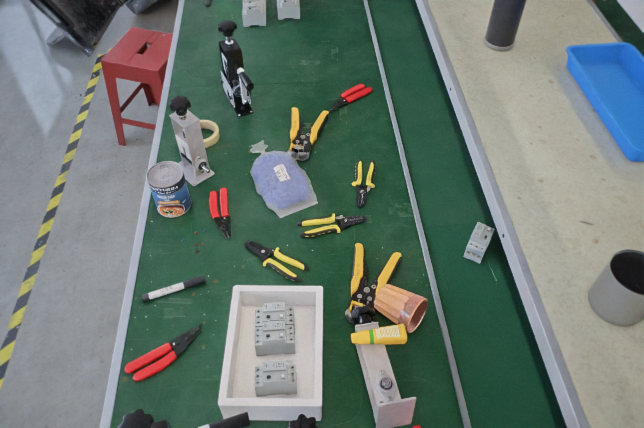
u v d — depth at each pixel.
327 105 1.692
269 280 1.278
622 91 1.182
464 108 1.148
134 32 2.483
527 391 1.107
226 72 1.618
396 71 1.806
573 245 0.919
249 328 1.182
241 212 1.412
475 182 1.482
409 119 1.650
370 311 1.140
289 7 1.977
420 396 1.100
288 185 1.428
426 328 1.198
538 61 1.259
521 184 1.009
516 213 0.964
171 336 1.185
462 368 1.139
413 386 1.114
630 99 1.164
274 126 1.628
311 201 1.437
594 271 0.885
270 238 1.358
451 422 1.067
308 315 1.203
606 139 1.089
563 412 0.766
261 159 1.475
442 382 1.119
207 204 1.430
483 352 1.162
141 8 3.400
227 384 1.038
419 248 1.339
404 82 1.768
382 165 1.523
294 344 1.114
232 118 1.652
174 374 1.130
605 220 0.954
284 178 1.425
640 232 0.937
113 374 1.128
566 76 1.223
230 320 1.126
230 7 2.066
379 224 1.387
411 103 1.699
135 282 1.274
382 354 1.058
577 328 0.819
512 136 1.094
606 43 1.227
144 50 2.602
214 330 1.195
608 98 1.166
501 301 1.243
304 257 1.321
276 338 1.100
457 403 1.091
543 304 0.846
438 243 1.349
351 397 1.099
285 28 1.973
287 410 1.028
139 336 1.185
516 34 1.274
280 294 1.182
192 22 1.998
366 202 1.435
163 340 1.179
